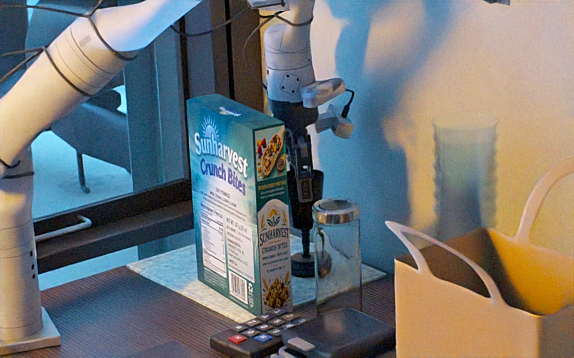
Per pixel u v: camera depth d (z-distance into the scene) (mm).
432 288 1948
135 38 2220
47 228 2724
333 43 2638
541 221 2352
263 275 2452
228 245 2516
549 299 2017
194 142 2543
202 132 2512
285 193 2434
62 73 2247
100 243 2703
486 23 2347
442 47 2433
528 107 2319
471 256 2079
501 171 2394
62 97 2265
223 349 2369
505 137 2371
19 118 2283
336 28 2623
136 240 2746
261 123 2397
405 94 2526
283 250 2459
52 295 2615
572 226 2305
